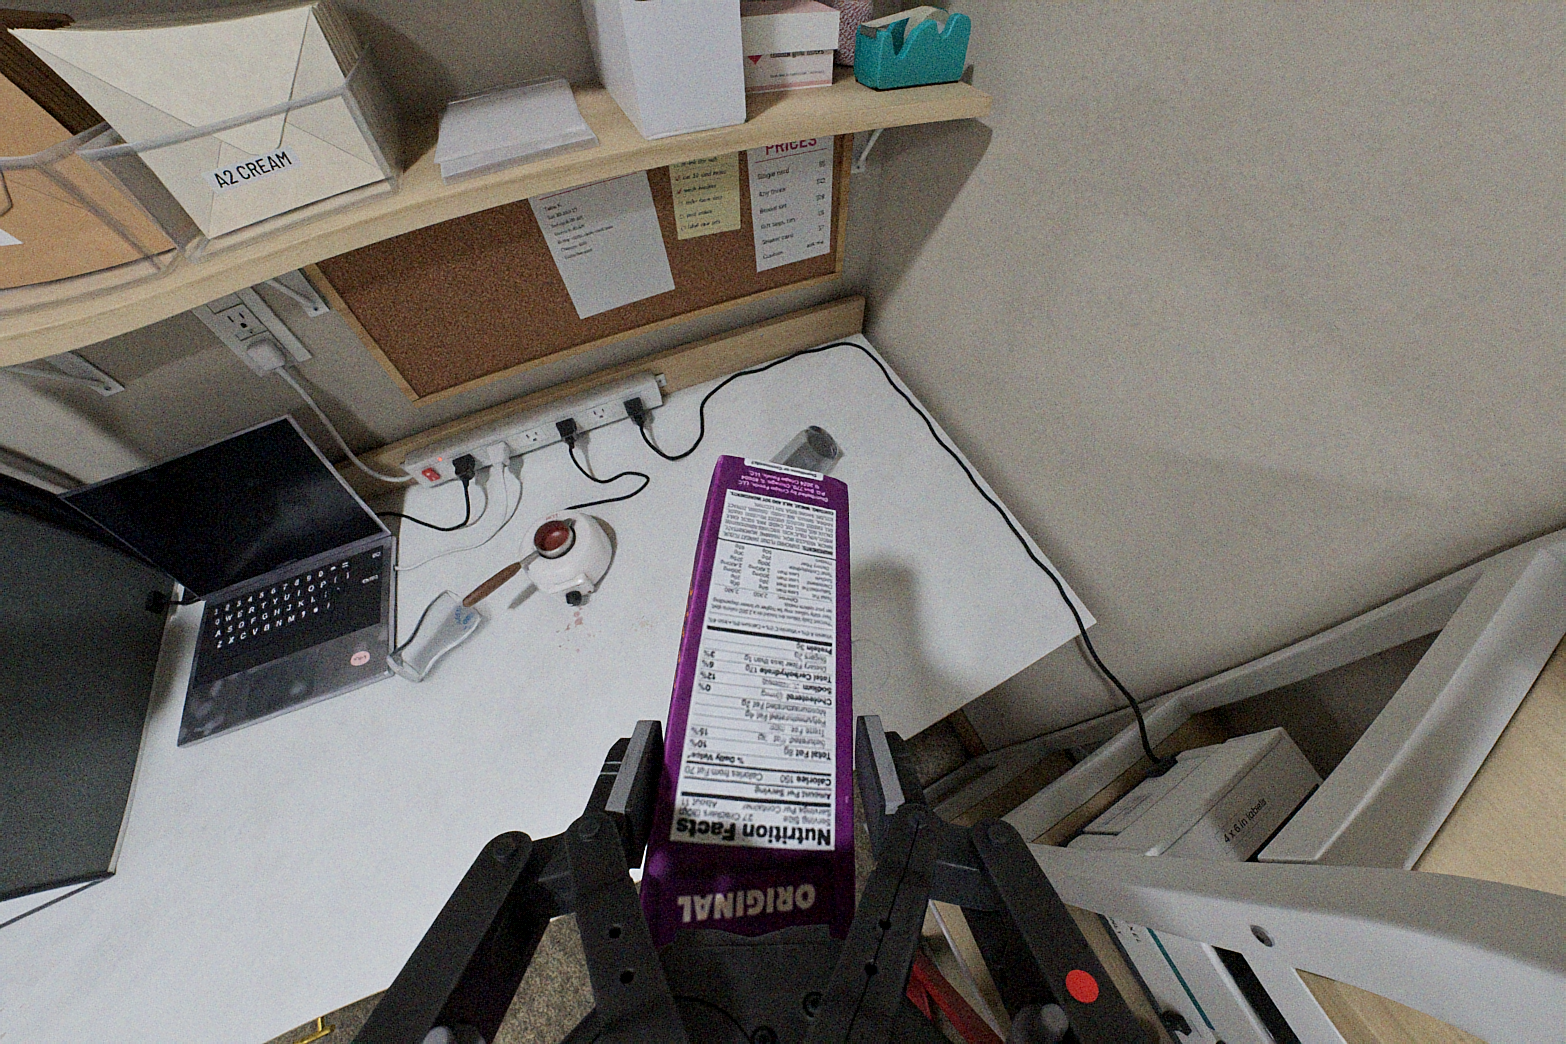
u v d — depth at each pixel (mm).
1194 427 423
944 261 654
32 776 383
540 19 404
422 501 687
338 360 548
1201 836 302
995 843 106
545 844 109
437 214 322
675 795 135
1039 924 88
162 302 266
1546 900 83
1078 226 454
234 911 398
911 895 91
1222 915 152
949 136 554
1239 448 390
